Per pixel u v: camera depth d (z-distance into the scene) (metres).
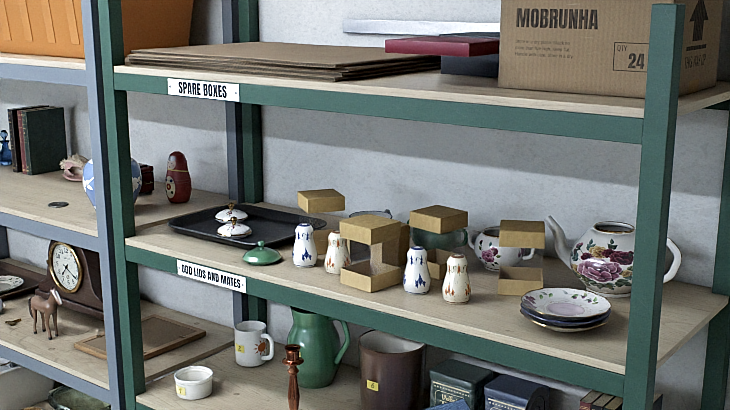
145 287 2.722
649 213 1.250
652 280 1.266
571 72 1.392
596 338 1.426
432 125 1.981
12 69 2.137
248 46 2.028
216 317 2.548
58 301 2.376
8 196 2.400
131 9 2.106
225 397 2.081
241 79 1.685
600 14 1.346
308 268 1.783
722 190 1.591
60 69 2.020
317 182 2.218
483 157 1.918
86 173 2.138
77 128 2.778
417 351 1.941
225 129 2.380
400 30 1.968
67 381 2.251
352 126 2.118
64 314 2.609
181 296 2.625
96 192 2.022
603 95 1.368
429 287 1.640
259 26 2.237
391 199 2.089
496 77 1.648
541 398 1.803
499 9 1.829
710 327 1.651
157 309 2.650
